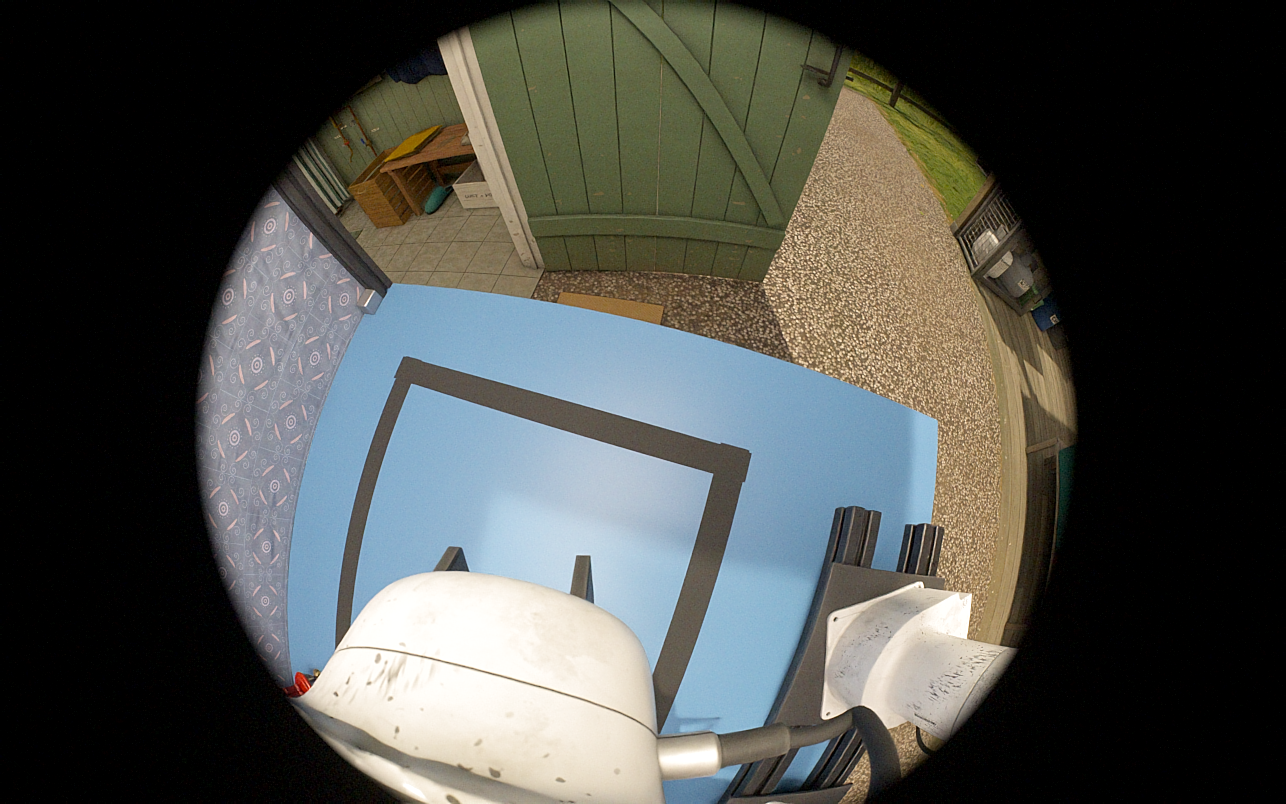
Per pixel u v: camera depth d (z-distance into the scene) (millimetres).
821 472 349
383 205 1373
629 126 709
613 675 53
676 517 342
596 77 545
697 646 308
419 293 420
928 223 1574
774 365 381
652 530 339
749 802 208
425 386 382
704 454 357
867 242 1472
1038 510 1051
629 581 327
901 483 343
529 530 340
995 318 1380
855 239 1473
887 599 258
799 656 287
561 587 326
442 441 365
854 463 351
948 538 1079
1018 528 1045
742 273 1318
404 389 382
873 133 1938
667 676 300
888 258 1448
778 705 272
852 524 296
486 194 1442
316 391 361
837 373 1271
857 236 1480
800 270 1402
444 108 1090
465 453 361
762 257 1204
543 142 757
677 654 306
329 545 331
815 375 377
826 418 364
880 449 354
